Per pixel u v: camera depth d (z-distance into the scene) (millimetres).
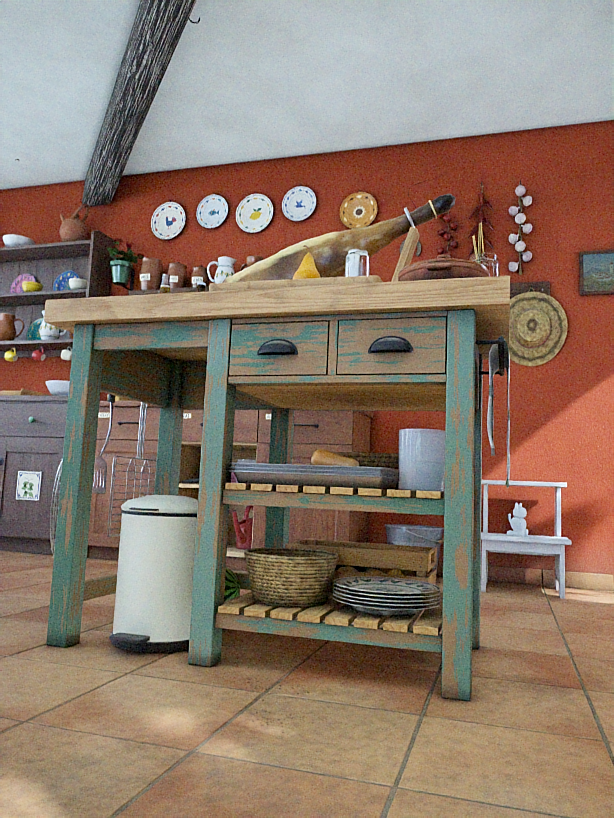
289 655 1651
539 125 3460
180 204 4076
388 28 2784
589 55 2899
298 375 1557
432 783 957
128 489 3433
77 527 1672
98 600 2287
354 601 1505
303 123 3537
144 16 2522
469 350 1434
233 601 1596
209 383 1608
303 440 3187
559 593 2841
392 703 1311
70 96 3379
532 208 3439
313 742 1092
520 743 1127
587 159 3390
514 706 1325
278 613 1487
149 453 3430
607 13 2644
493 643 1883
